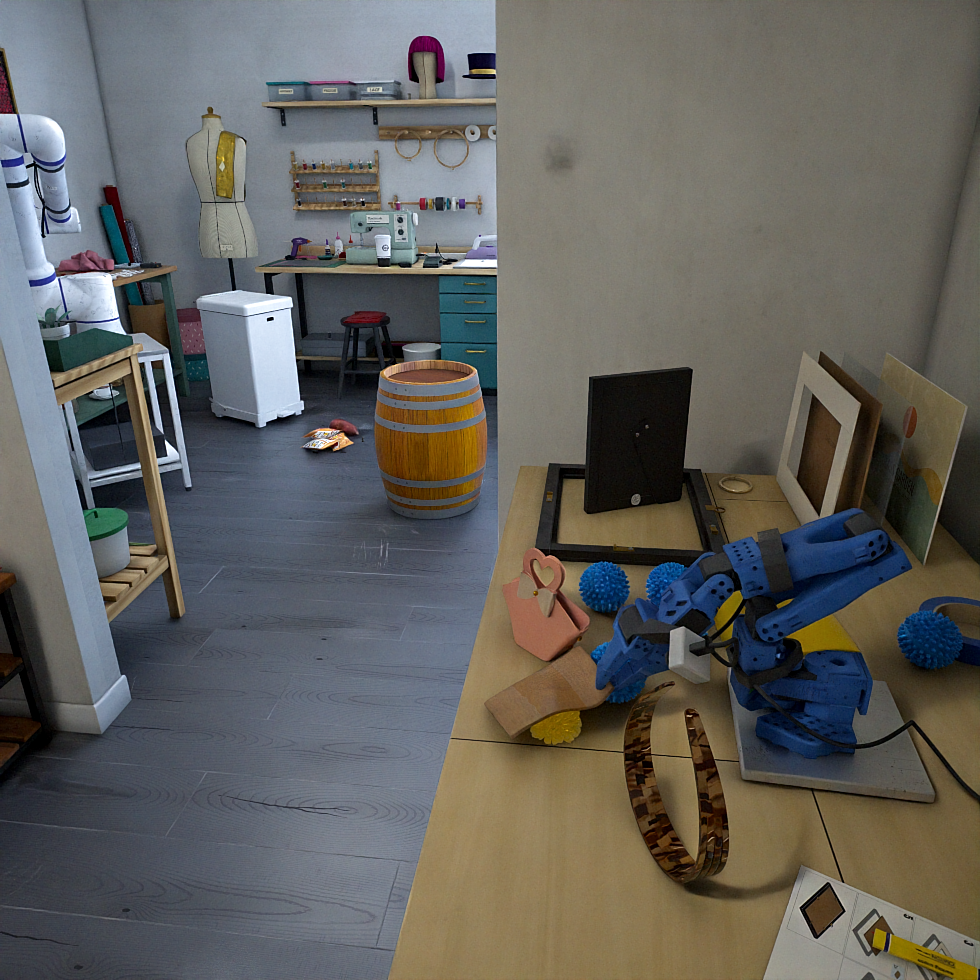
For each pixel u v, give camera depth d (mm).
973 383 1177
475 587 2576
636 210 1313
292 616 2419
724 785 708
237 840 1622
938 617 853
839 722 734
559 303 1389
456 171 4678
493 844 648
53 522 1730
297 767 1816
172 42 4596
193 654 2236
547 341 1418
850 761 713
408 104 4379
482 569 2688
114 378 2035
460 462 2968
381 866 1560
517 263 1371
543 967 549
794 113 1229
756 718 769
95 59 4686
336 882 1526
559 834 658
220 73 4629
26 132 2597
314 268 4407
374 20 4420
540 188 1319
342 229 4894
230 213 4531
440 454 2921
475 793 701
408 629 2347
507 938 570
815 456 1245
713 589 693
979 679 849
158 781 1778
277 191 4853
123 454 3102
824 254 1304
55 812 1695
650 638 701
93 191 4733
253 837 1629
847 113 1220
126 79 4708
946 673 859
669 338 1389
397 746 1879
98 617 1906
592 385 1168
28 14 4139
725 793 699
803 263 1313
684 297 1358
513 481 1534
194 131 4776
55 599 1790
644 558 1087
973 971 532
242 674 2147
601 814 677
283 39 4516
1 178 1537
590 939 569
